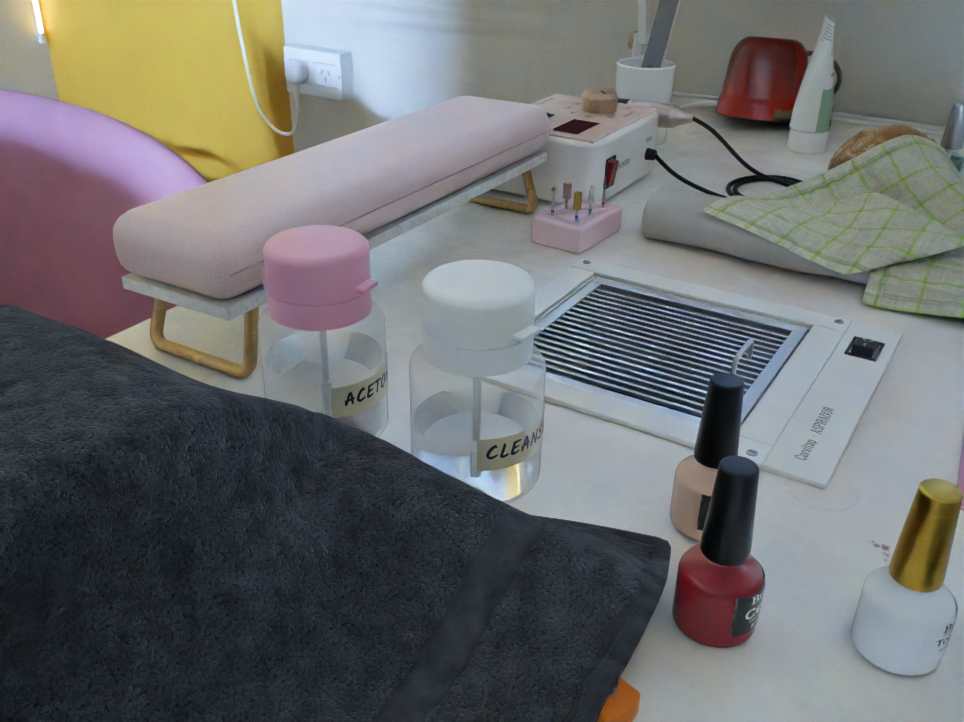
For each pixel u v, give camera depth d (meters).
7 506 0.285
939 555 0.340
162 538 0.327
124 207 1.160
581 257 0.727
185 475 0.332
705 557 0.368
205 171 1.764
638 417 0.514
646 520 0.442
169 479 0.327
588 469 0.477
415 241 0.752
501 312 0.404
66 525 0.297
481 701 0.338
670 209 0.734
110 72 1.795
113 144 1.140
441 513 0.378
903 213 0.702
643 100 0.979
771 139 1.036
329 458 0.398
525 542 0.374
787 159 0.969
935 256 0.675
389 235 0.629
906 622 0.347
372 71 1.472
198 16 1.619
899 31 1.066
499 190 0.854
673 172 0.880
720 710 0.344
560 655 0.345
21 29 1.804
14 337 0.373
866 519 0.445
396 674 0.349
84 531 0.302
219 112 1.684
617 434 0.506
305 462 0.388
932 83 1.069
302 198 0.560
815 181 0.822
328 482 0.390
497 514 0.382
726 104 1.068
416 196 0.637
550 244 0.742
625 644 0.348
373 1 1.420
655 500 0.455
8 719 0.292
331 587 0.366
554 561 0.371
